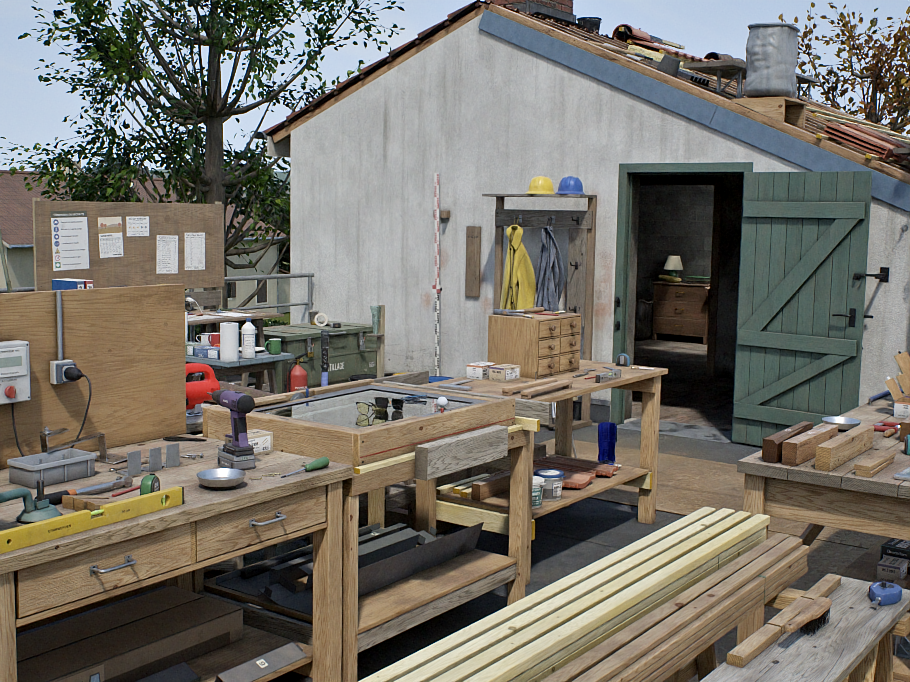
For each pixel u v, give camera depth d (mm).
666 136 8513
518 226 9003
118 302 3889
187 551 3178
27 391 3558
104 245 8319
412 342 10112
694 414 9521
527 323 5645
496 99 9372
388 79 10018
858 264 7580
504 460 4691
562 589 2793
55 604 2835
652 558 3083
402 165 10008
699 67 8595
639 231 15527
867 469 3639
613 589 2790
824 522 3749
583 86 8888
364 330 9894
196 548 3206
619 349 8899
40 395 3669
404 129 9961
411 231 10012
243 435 3615
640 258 15554
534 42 9087
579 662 2422
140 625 3681
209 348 6980
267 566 4441
